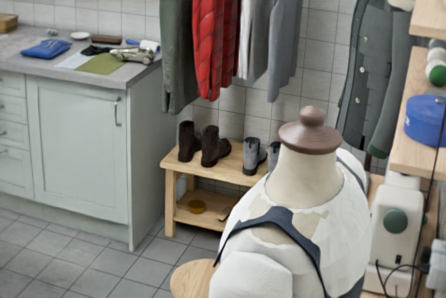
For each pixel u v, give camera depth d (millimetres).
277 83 2807
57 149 3239
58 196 3348
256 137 3193
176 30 2813
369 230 1099
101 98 3030
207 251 3360
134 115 3051
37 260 3189
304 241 956
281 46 2756
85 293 2983
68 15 3586
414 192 1777
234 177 3155
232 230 1000
